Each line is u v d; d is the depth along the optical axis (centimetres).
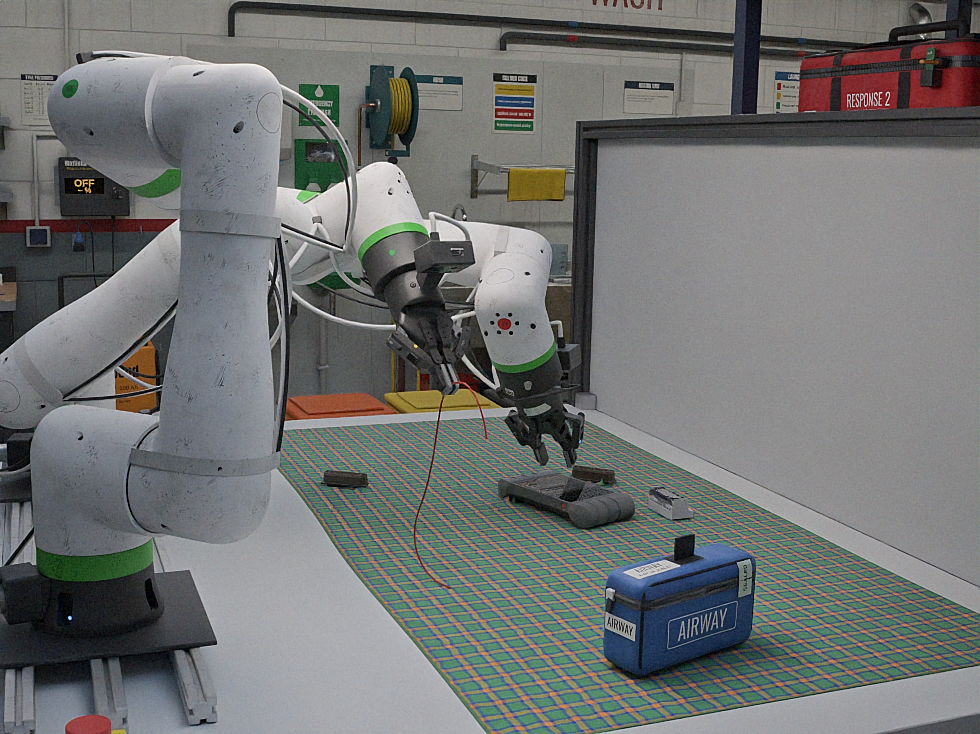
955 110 164.1
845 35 675.5
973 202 167.2
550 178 586.1
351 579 167.9
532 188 583.8
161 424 128.8
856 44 673.4
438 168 600.9
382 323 603.9
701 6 639.4
